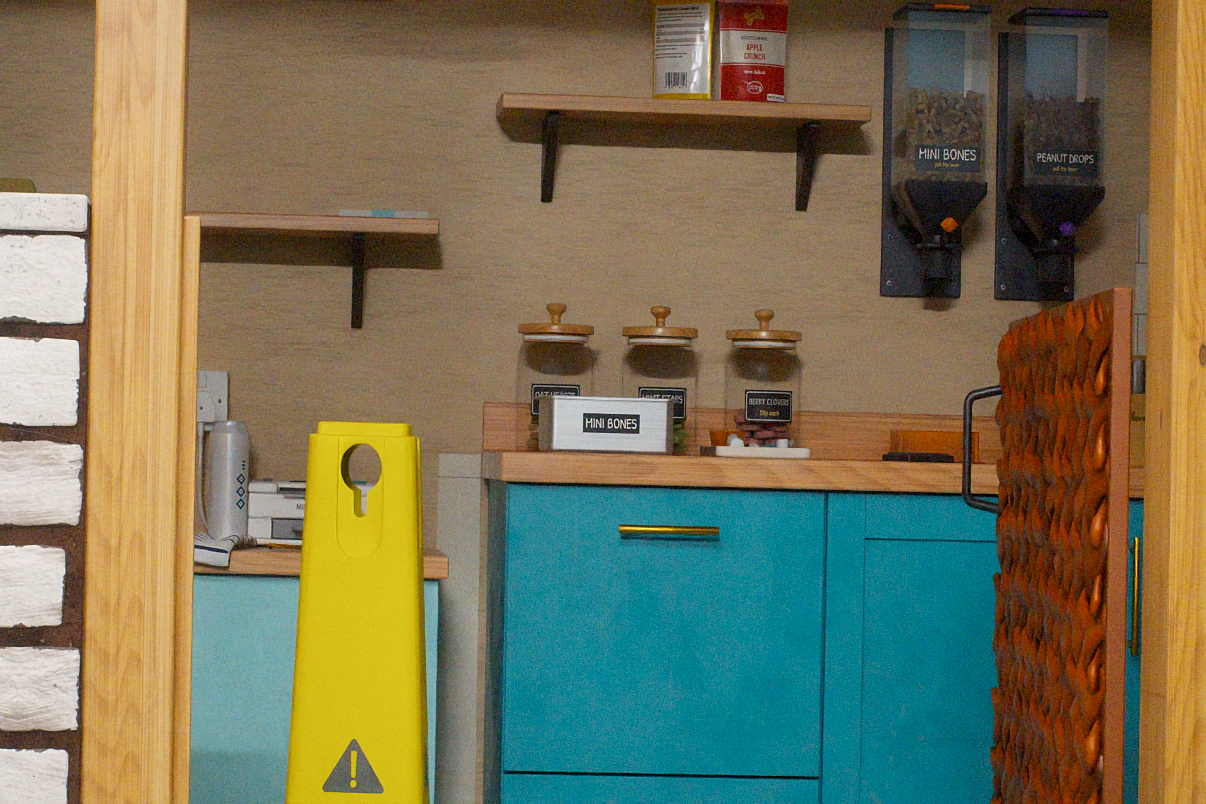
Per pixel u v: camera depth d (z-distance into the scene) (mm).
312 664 3523
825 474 5573
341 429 3543
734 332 5962
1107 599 3545
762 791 5586
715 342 6145
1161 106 3491
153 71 3350
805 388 6157
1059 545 3808
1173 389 3429
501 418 6097
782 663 5591
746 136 6152
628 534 5573
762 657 5588
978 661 5625
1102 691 3556
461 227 6110
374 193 6098
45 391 3311
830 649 5597
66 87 6056
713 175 6147
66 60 6057
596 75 6132
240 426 5927
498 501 5797
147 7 3350
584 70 6130
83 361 3318
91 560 3341
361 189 6097
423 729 3563
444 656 6097
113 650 3342
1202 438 3430
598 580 5568
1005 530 4366
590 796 5564
